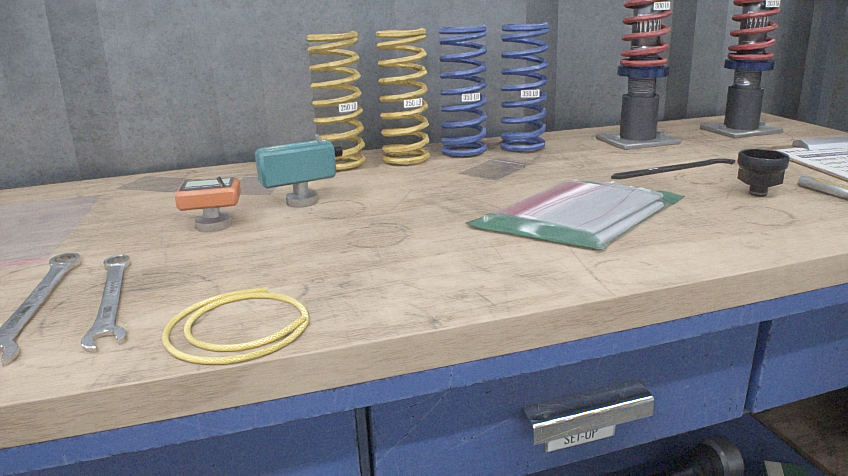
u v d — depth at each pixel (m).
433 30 1.092
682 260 0.615
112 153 0.989
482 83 0.978
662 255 0.628
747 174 0.775
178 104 0.993
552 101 1.201
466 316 0.525
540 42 1.003
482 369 0.534
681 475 1.151
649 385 0.641
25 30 0.912
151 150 0.999
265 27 1.007
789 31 1.277
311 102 1.049
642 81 1.022
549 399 0.607
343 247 0.674
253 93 1.041
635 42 1.009
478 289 0.571
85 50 0.932
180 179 0.946
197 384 0.462
